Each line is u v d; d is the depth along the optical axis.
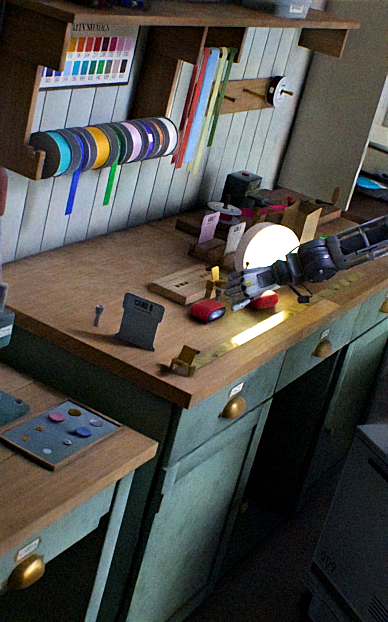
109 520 2.058
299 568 3.187
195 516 2.451
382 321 3.276
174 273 2.584
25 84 2.117
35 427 1.981
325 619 2.813
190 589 2.644
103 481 1.895
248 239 2.626
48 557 1.845
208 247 2.792
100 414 2.079
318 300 2.717
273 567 3.160
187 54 2.551
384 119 4.463
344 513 2.774
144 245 2.788
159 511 2.185
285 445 3.194
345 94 3.525
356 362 3.219
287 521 3.413
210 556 2.683
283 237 2.655
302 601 2.931
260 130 3.409
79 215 2.643
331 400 3.101
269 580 3.095
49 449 1.918
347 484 2.768
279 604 3.001
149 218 2.978
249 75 3.178
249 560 3.163
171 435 2.125
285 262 2.418
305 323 2.549
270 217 3.213
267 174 3.638
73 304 2.315
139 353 2.165
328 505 3.568
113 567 2.260
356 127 3.532
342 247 2.393
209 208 3.251
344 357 3.048
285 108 3.517
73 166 2.235
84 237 2.707
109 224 2.793
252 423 2.524
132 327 2.191
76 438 1.980
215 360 2.224
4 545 1.658
